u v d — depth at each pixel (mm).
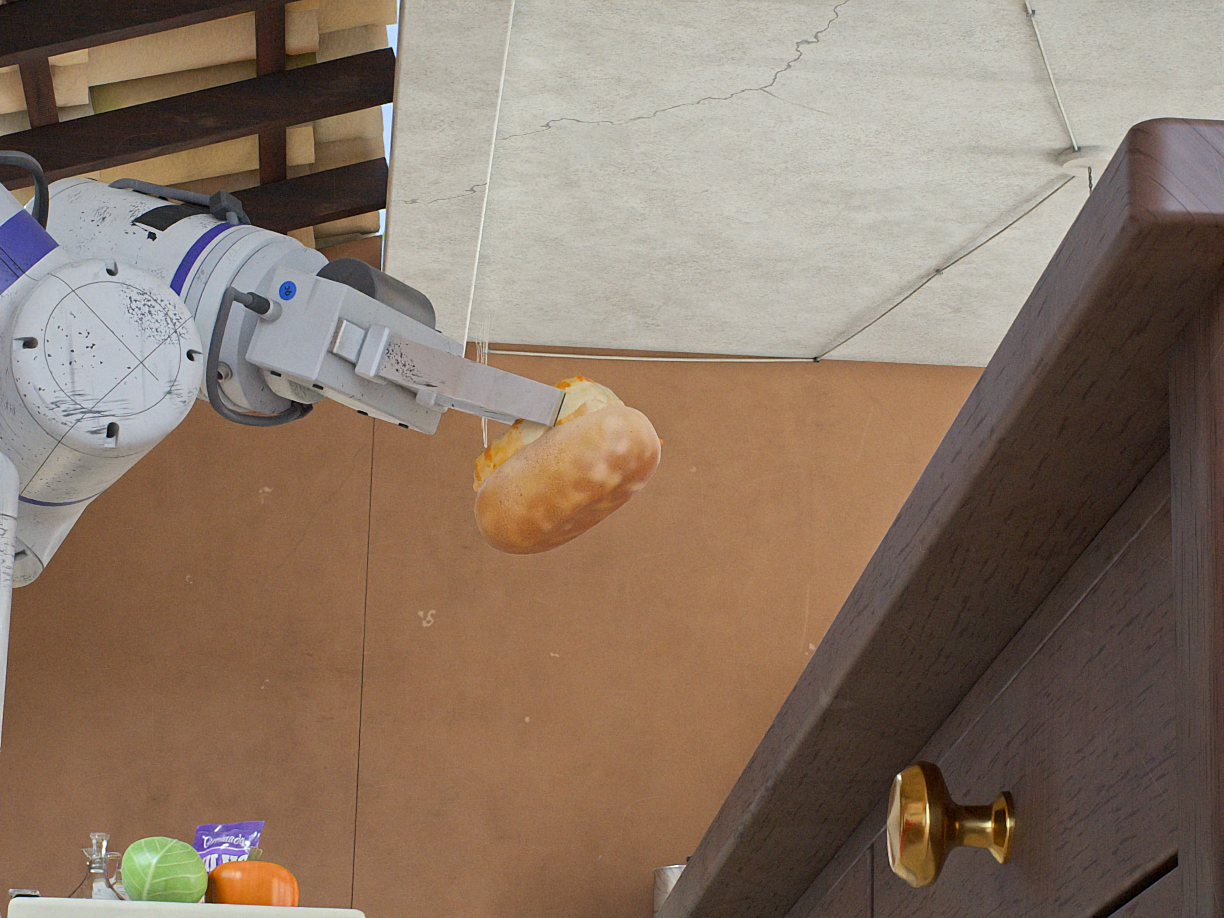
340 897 6722
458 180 5860
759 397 7063
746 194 6227
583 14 5499
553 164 6113
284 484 6937
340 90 6117
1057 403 789
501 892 6749
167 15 5566
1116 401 786
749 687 6898
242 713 6805
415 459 6972
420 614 6886
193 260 1950
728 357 7082
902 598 958
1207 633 705
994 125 5891
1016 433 811
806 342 7000
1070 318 737
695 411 7045
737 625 6930
